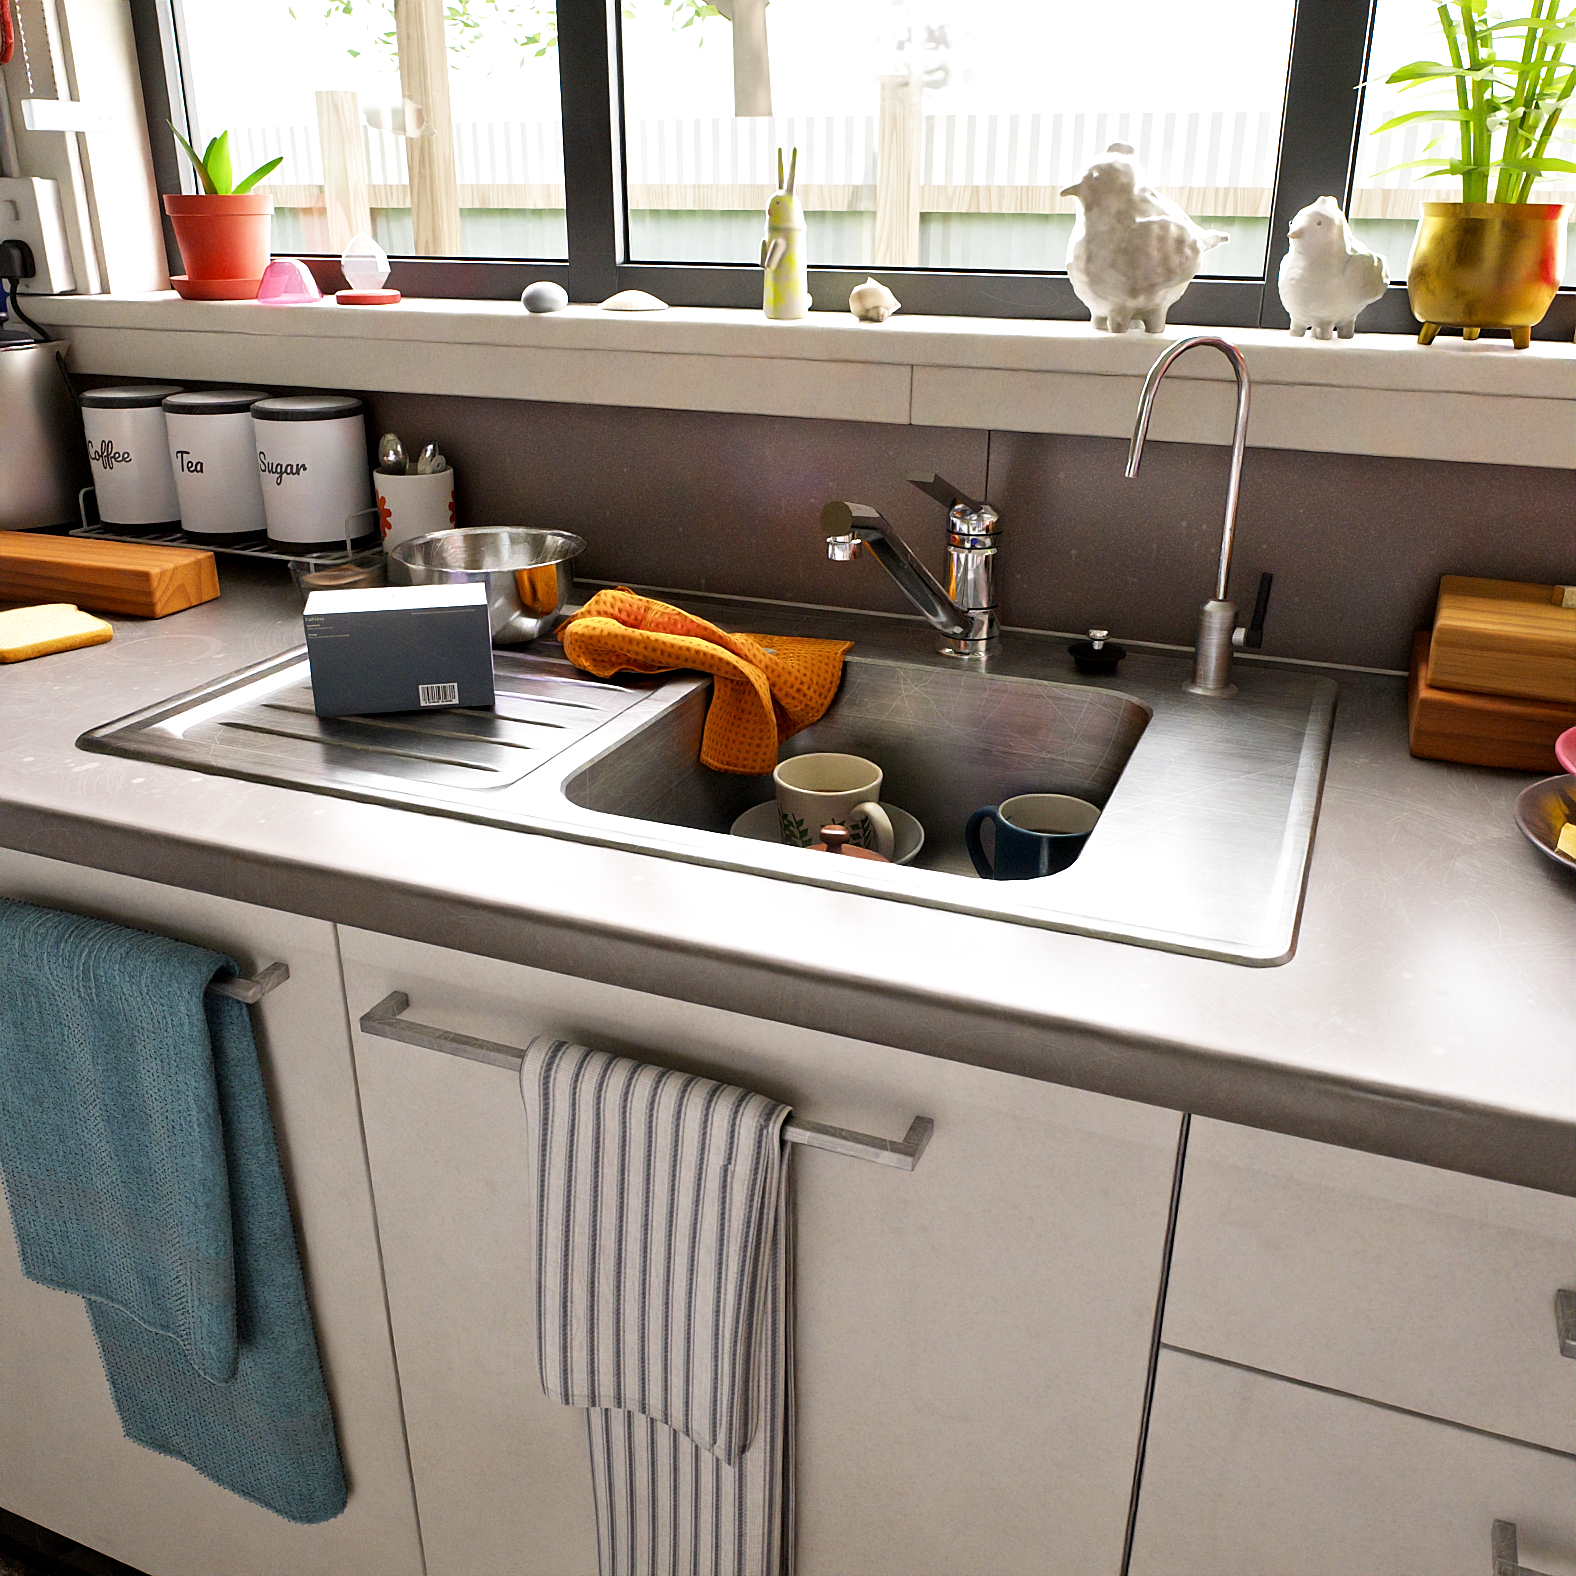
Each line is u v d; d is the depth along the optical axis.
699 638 1.150
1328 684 1.115
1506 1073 0.629
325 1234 0.974
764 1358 0.809
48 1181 0.994
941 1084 0.737
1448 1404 0.691
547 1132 0.789
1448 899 0.785
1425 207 1.041
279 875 0.830
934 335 1.160
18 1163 0.996
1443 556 1.109
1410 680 1.089
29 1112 0.970
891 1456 0.846
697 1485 0.870
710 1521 0.873
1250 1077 0.641
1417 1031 0.661
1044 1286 0.758
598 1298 0.815
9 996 0.931
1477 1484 0.701
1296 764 0.962
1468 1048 0.648
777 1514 0.863
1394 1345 0.691
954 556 1.147
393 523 1.368
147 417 1.431
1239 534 1.161
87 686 1.110
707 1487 0.865
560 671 1.161
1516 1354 0.668
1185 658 1.189
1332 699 1.083
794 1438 0.872
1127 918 0.757
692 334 1.237
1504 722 0.951
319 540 1.387
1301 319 1.104
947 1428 0.821
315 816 0.882
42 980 0.916
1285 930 0.742
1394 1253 0.673
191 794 0.913
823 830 0.933
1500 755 0.960
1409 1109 0.618
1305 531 1.141
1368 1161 0.661
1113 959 0.722
